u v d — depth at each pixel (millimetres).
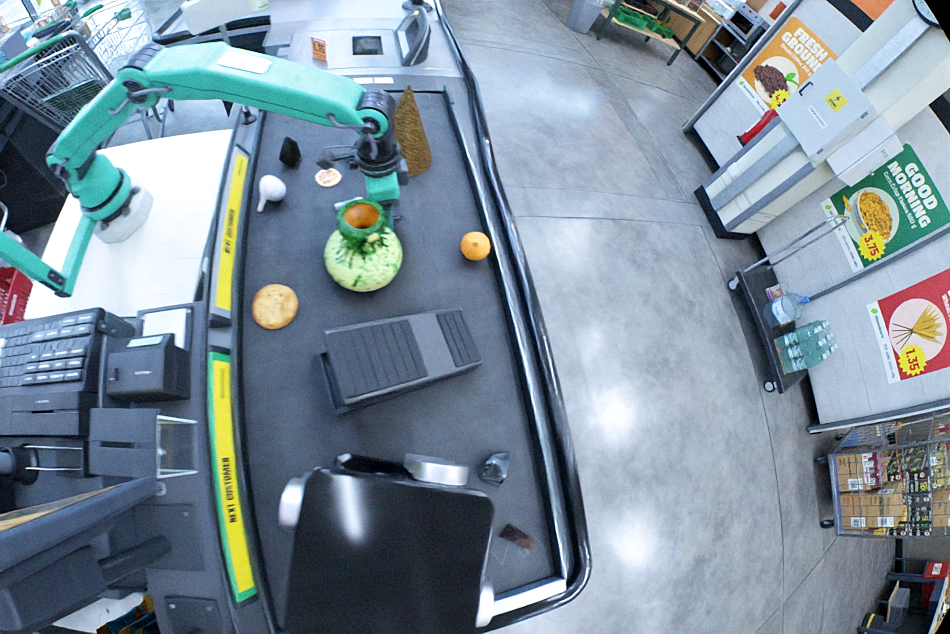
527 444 537
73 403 319
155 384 385
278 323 526
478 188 663
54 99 798
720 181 1984
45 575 151
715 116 2225
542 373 566
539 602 433
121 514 353
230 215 544
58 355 338
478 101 770
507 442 533
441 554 259
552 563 475
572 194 1926
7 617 92
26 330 343
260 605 375
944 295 706
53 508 165
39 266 374
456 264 623
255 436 470
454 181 691
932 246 751
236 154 578
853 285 1359
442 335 519
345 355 433
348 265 509
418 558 255
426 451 509
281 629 377
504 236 652
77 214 579
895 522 880
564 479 511
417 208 651
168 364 412
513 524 490
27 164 881
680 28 3765
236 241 555
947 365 692
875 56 598
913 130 687
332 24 869
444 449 514
